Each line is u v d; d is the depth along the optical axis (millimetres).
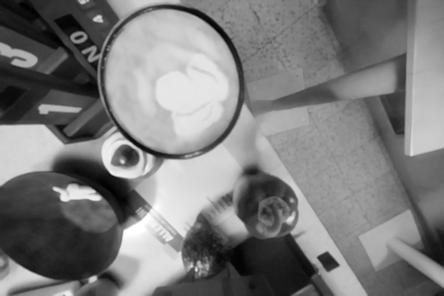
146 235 253
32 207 211
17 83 95
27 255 205
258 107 1118
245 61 1058
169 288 113
